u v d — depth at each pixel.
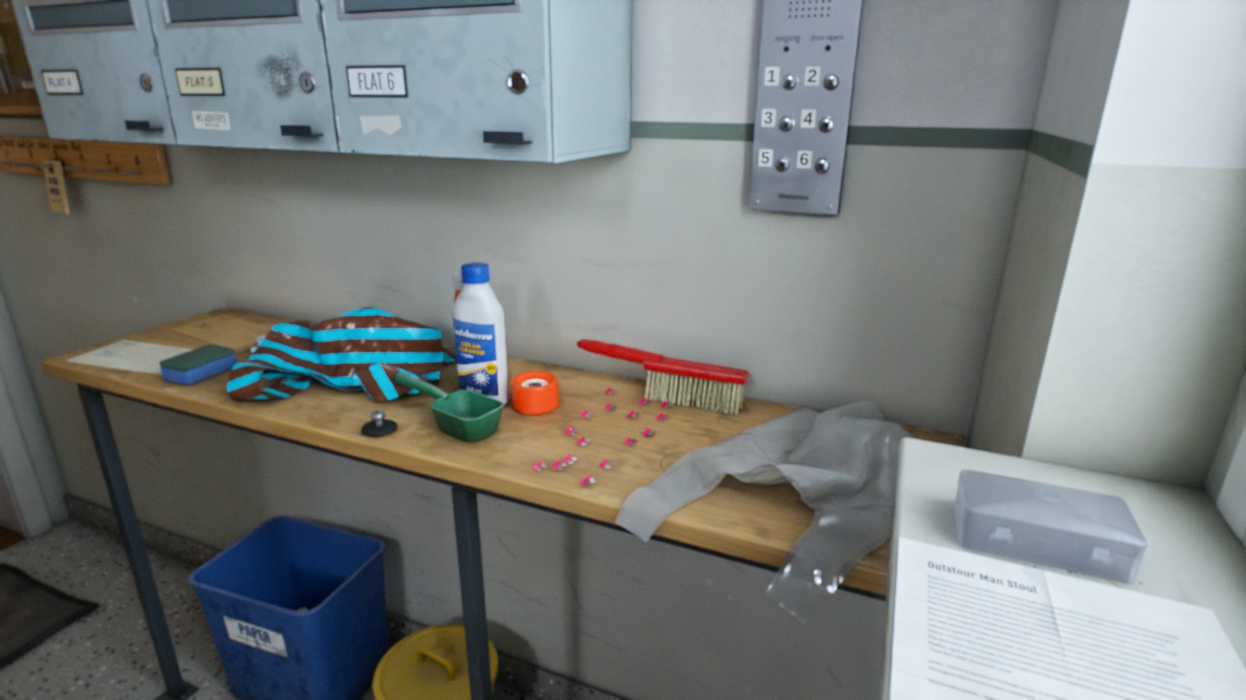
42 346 1.850
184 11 0.940
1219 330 0.504
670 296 1.056
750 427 0.957
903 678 0.358
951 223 0.867
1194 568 0.446
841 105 0.855
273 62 0.902
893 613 0.406
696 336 1.060
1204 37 0.456
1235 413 0.507
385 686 1.253
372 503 1.502
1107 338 0.534
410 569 1.521
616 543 1.257
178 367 1.071
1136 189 0.497
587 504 0.787
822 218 0.928
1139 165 0.492
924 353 0.931
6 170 1.626
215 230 1.425
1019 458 0.583
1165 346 0.521
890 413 0.976
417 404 1.021
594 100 0.871
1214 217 0.484
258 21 0.890
